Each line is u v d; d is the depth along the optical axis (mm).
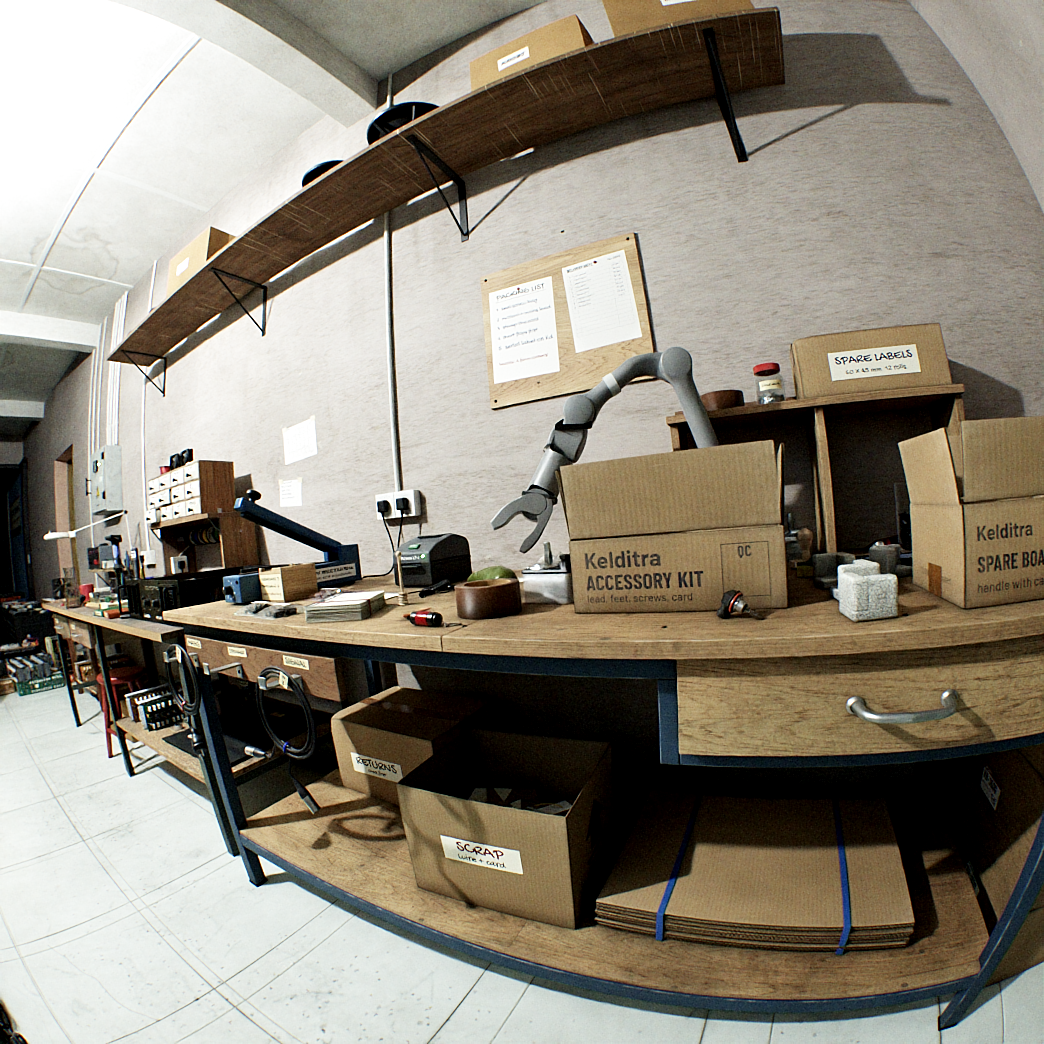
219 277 1768
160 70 1164
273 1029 589
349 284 1761
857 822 810
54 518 4057
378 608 924
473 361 1527
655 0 854
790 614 561
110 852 1075
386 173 1399
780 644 475
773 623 533
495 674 1551
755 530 609
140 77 1142
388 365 1655
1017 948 354
